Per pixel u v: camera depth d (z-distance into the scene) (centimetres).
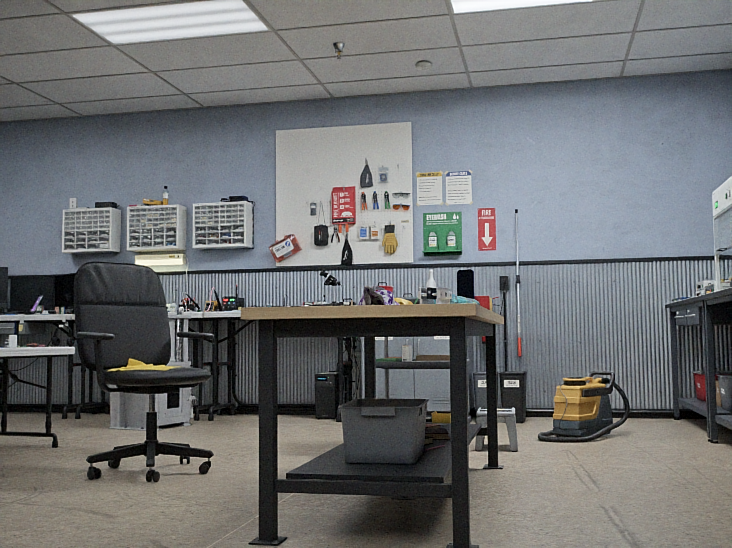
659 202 663.3
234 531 281.4
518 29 569.9
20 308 757.9
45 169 782.4
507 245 686.1
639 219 665.6
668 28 570.4
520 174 688.2
